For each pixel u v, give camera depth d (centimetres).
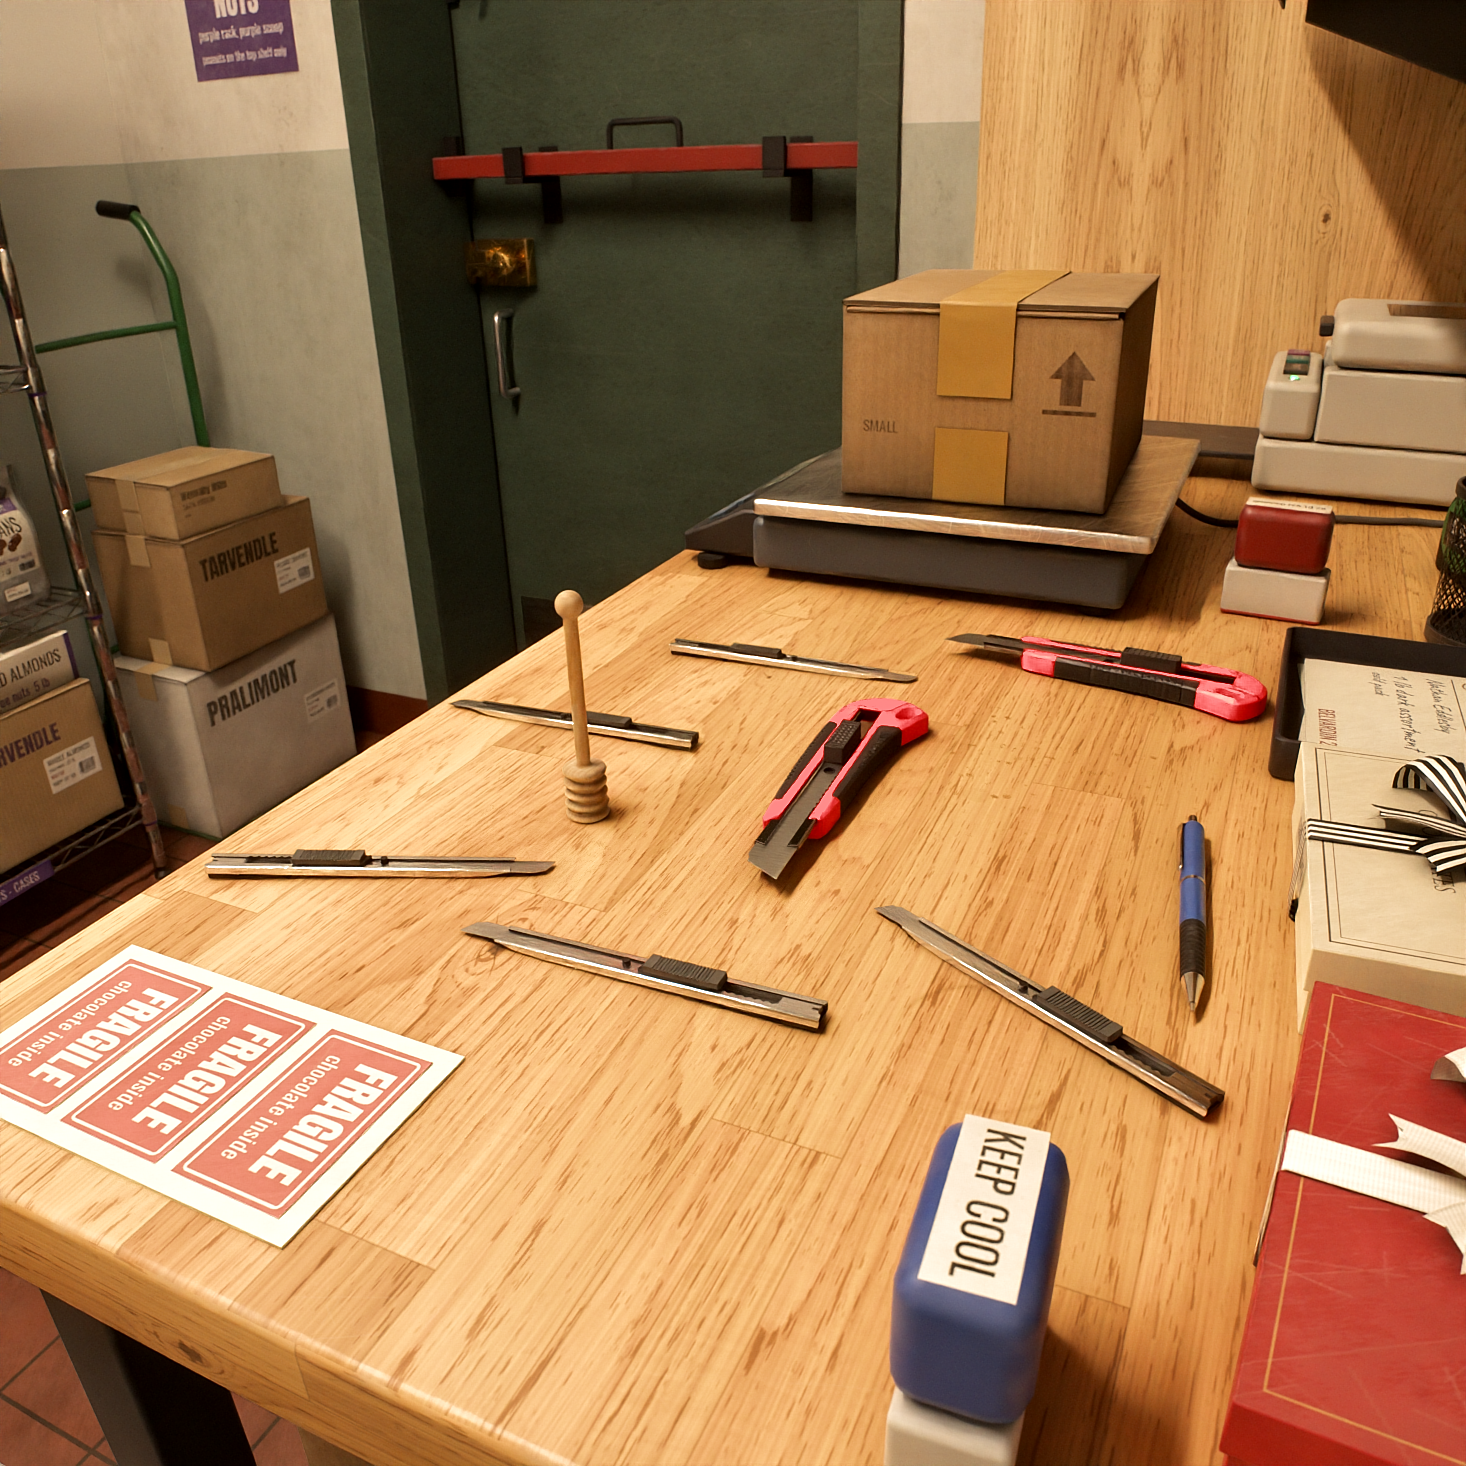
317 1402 32.2
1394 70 111.0
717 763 61.1
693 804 57.3
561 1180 36.4
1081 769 59.4
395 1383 30.3
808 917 48.6
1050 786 57.9
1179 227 124.6
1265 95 116.4
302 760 249.8
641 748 62.8
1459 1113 32.4
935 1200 26.3
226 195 232.3
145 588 219.4
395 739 64.6
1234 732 62.6
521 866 52.2
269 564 230.7
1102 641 74.5
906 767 60.1
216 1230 34.8
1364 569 85.8
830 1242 34.0
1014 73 125.1
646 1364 30.6
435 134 226.0
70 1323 46.1
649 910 49.4
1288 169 118.2
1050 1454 28.1
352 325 232.3
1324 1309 27.1
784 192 211.9
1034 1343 24.0
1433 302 107.1
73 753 202.3
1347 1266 28.1
